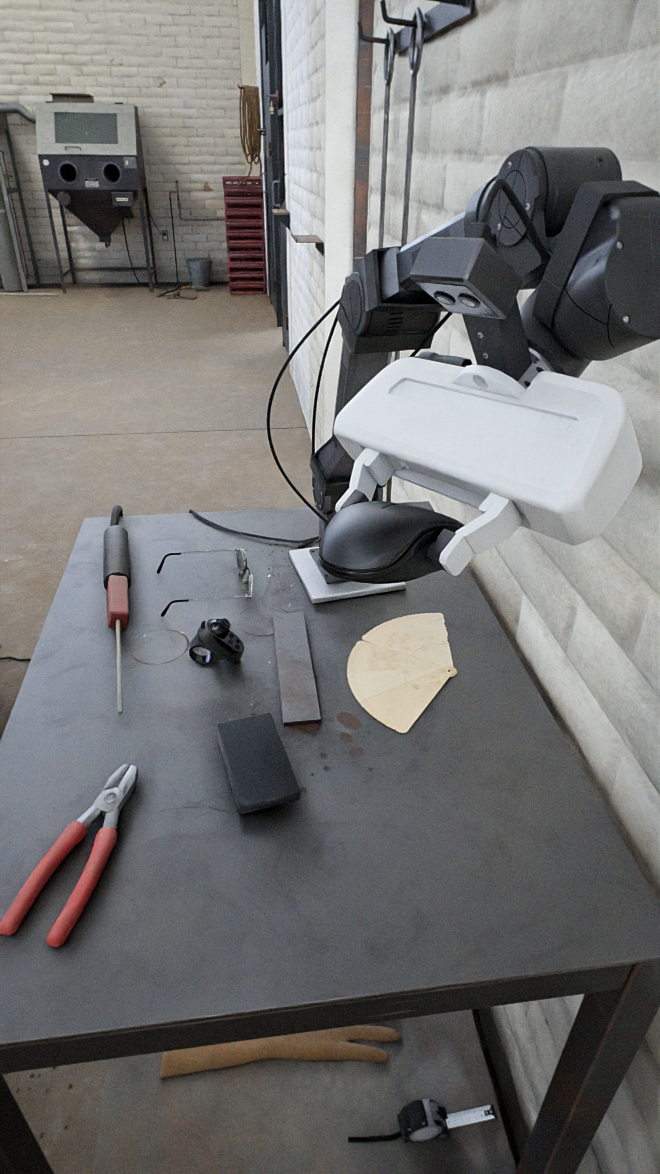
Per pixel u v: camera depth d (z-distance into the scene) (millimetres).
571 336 387
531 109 825
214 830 617
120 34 6880
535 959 522
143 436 3822
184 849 600
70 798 646
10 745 702
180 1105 1009
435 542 380
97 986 502
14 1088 1180
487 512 371
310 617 898
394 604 925
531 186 397
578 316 374
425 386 448
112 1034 483
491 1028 1204
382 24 1553
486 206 368
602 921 548
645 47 606
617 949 529
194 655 816
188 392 4510
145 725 728
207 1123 990
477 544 378
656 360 608
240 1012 488
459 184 1097
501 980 512
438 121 1181
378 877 579
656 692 649
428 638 860
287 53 3752
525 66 841
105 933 536
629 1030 585
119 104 6883
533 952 526
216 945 528
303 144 3251
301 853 598
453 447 400
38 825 620
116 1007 490
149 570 993
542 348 403
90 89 7073
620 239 349
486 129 971
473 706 758
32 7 6684
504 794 655
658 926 545
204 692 773
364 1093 1024
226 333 5938
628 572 683
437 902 560
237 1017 493
